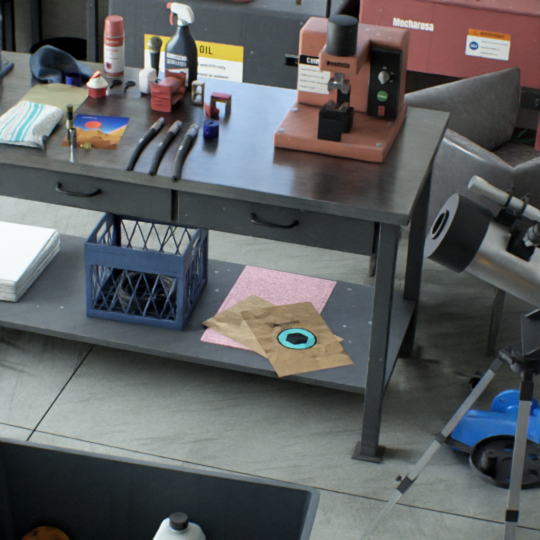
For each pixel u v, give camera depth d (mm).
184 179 4159
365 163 4292
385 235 4124
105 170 4214
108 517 3526
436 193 5000
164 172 4190
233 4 5749
